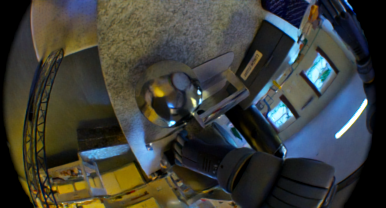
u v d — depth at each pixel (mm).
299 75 3344
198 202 2182
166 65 123
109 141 1327
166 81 114
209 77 254
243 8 146
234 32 186
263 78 253
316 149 1713
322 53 2097
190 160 171
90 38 498
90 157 1143
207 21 140
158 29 115
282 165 79
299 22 106
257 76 266
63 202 535
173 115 117
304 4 75
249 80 290
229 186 106
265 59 231
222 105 227
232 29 177
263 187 77
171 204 3065
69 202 633
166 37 129
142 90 114
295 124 3893
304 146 2469
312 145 2044
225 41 194
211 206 1712
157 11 97
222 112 225
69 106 828
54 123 746
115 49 102
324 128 1902
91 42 522
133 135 261
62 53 394
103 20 71
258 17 180
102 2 57
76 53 594
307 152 2061
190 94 124
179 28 128
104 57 100
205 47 180
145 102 114
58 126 816
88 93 929
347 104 1030
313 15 274
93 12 390
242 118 395
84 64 713
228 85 360
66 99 756
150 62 145
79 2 272
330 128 1559
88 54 684
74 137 1127
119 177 2844
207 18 136
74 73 686
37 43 179
